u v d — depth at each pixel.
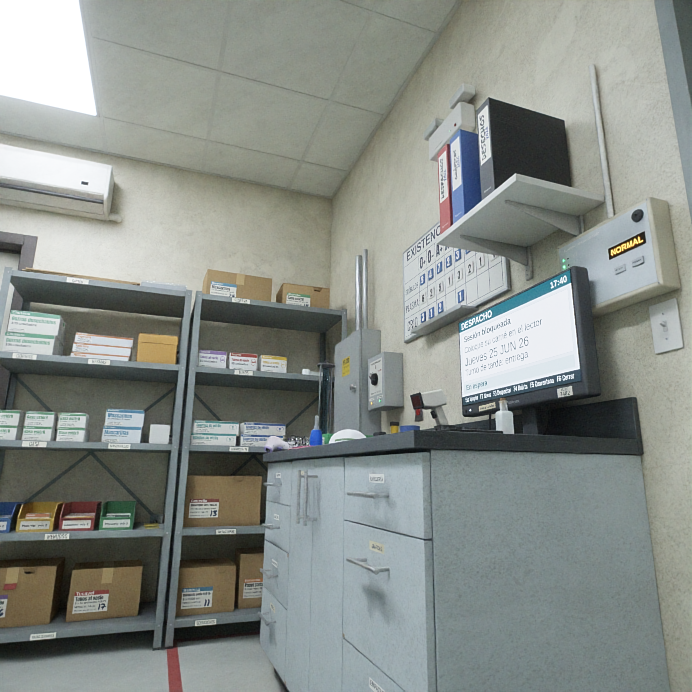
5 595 2.361
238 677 2.103
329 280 3.695
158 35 2.431
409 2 2.249
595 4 1.483
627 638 1.079
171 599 2.482
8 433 2.439
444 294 2.116
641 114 1.296
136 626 2.410
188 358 3.202
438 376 2.125
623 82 1.360
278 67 2.615
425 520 0.982
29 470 2.795
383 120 2.991
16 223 3.053
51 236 3.105
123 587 2.551
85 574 2.500
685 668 1.063
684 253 1.152
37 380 2.906
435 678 0.920
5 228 3.026
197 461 3.106
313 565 1.586
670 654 1.096
